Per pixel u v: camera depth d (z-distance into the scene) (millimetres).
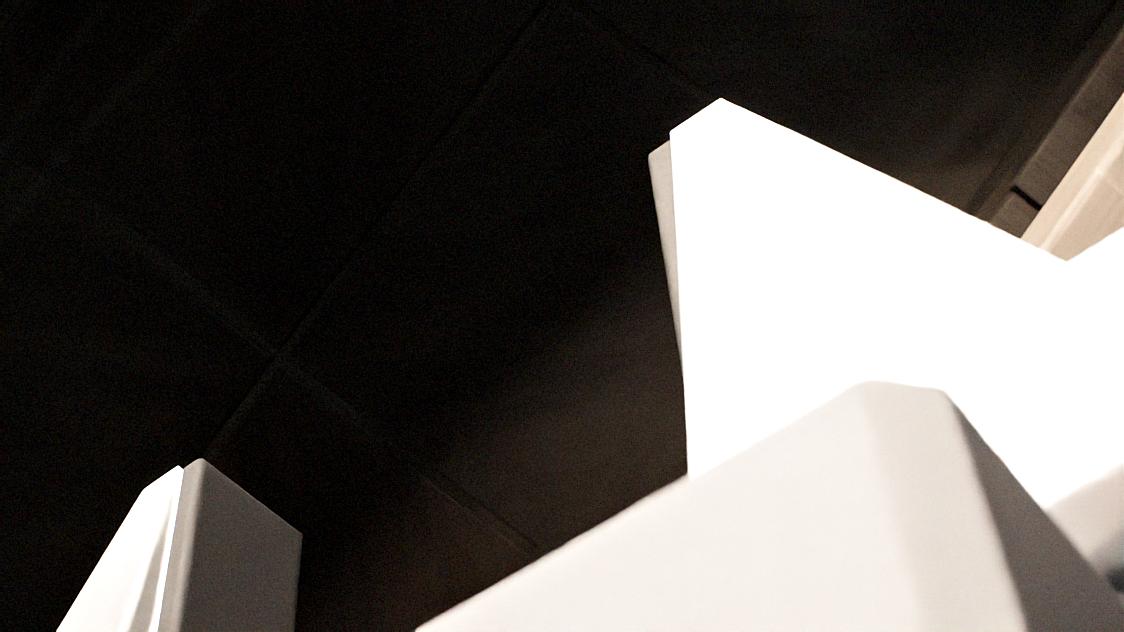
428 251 1023
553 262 1017
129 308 1035
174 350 1031
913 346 62
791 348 68
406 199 1027
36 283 1040
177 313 1032
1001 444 52
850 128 1009
